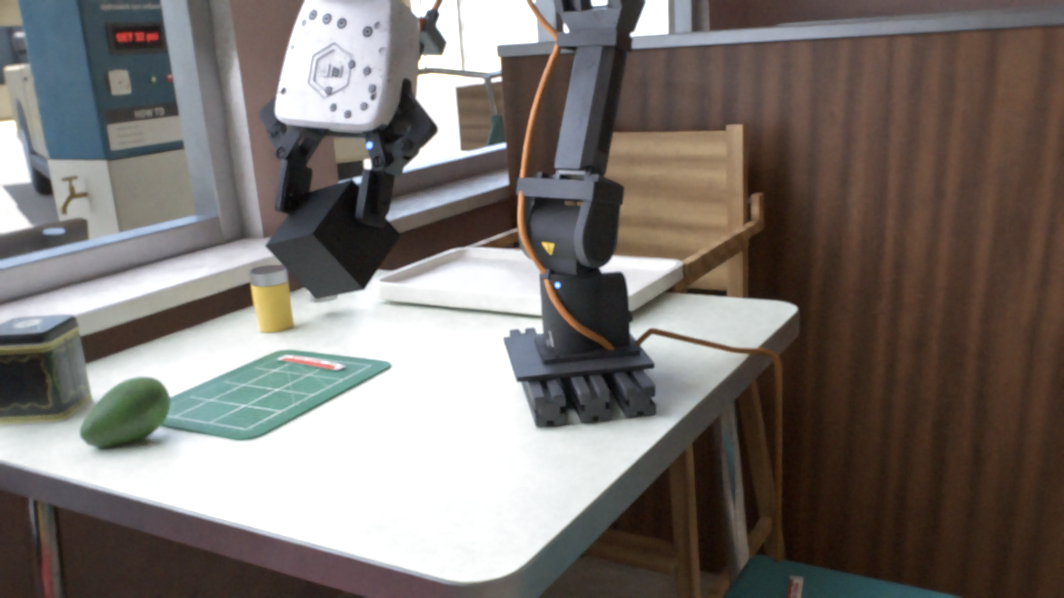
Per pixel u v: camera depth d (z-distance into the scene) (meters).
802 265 1.760
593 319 0.994
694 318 1.239
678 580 1.518
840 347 1.765
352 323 1.321
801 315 1.786
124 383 0.948
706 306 1.288
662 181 1.736
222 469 0.881
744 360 1.075
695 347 1.127
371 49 0.720
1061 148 1.505
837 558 1.878
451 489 0.811
